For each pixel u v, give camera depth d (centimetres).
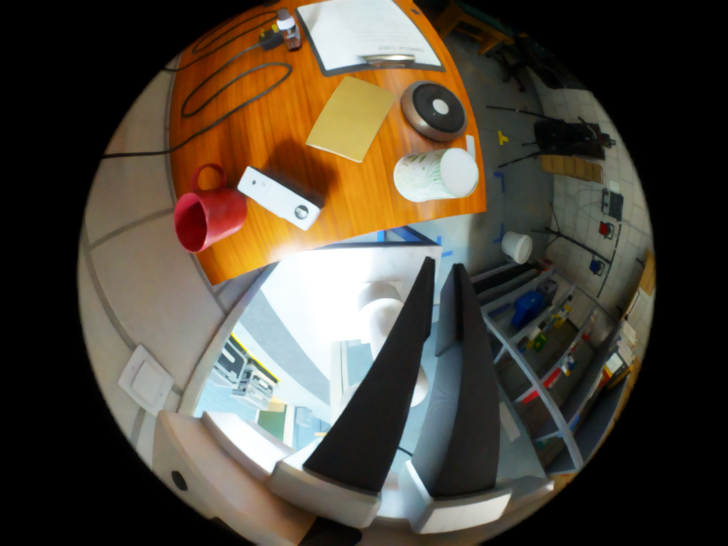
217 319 25.8
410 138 18.8
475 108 68.1
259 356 170.0
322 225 24.1
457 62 40.5
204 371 16.6
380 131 18.0
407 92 13.4
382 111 16.0
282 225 23.0
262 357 171.3
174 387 9.0
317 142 17.5
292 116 14.8
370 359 123.5
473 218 118.9
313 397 242.9
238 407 135.1
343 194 22.2
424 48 7.7
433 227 119.5
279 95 12.2
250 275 42.9
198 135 10.8
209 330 22.5
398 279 41.5
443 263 136.7
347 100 14.5
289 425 216.9
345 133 17.4
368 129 17.4
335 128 16.8
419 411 77.5
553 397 42.9
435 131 16.7
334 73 11.4
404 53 8.8
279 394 233.3
